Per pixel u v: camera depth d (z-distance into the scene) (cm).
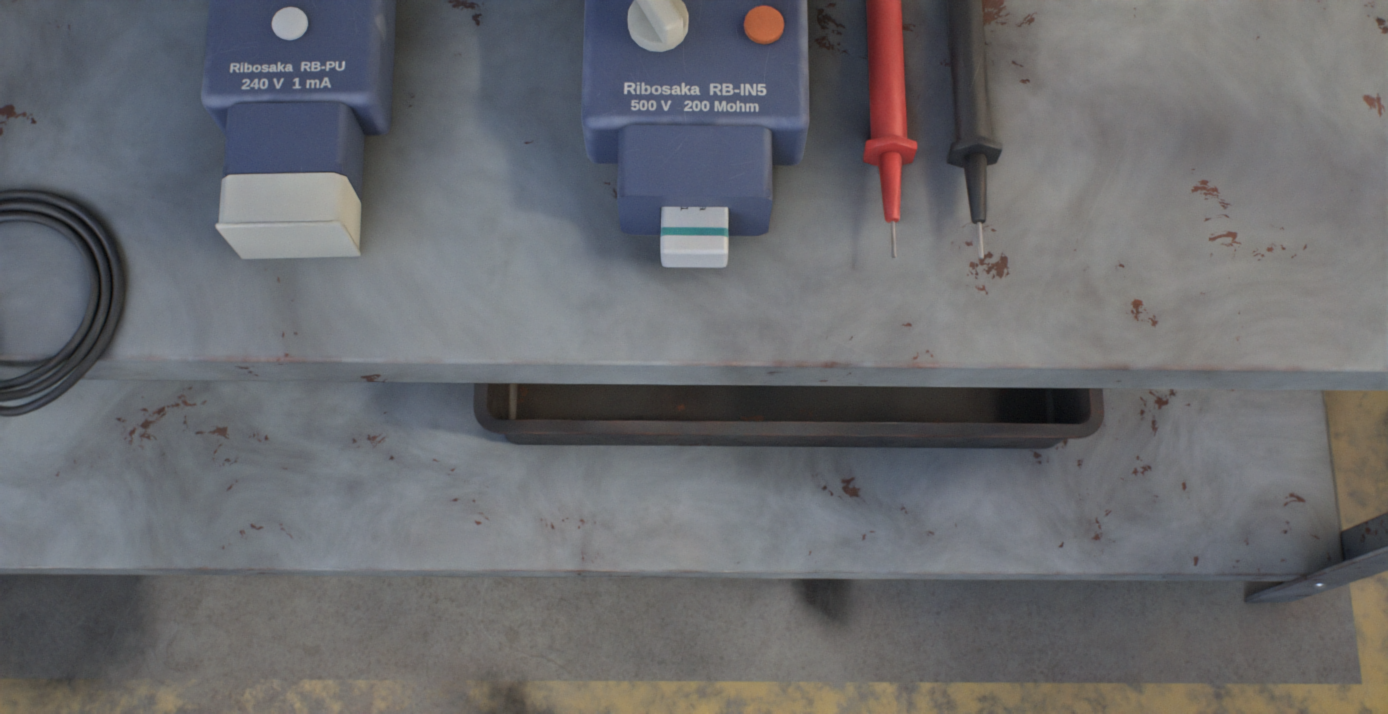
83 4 60.5
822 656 118.3
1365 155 59.7
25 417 110.5
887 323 57.0
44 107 59.0
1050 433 102.7
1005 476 110.9
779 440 108.1
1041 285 57.7
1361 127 60.1
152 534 108.0
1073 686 118.0
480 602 118.9
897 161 57.6
